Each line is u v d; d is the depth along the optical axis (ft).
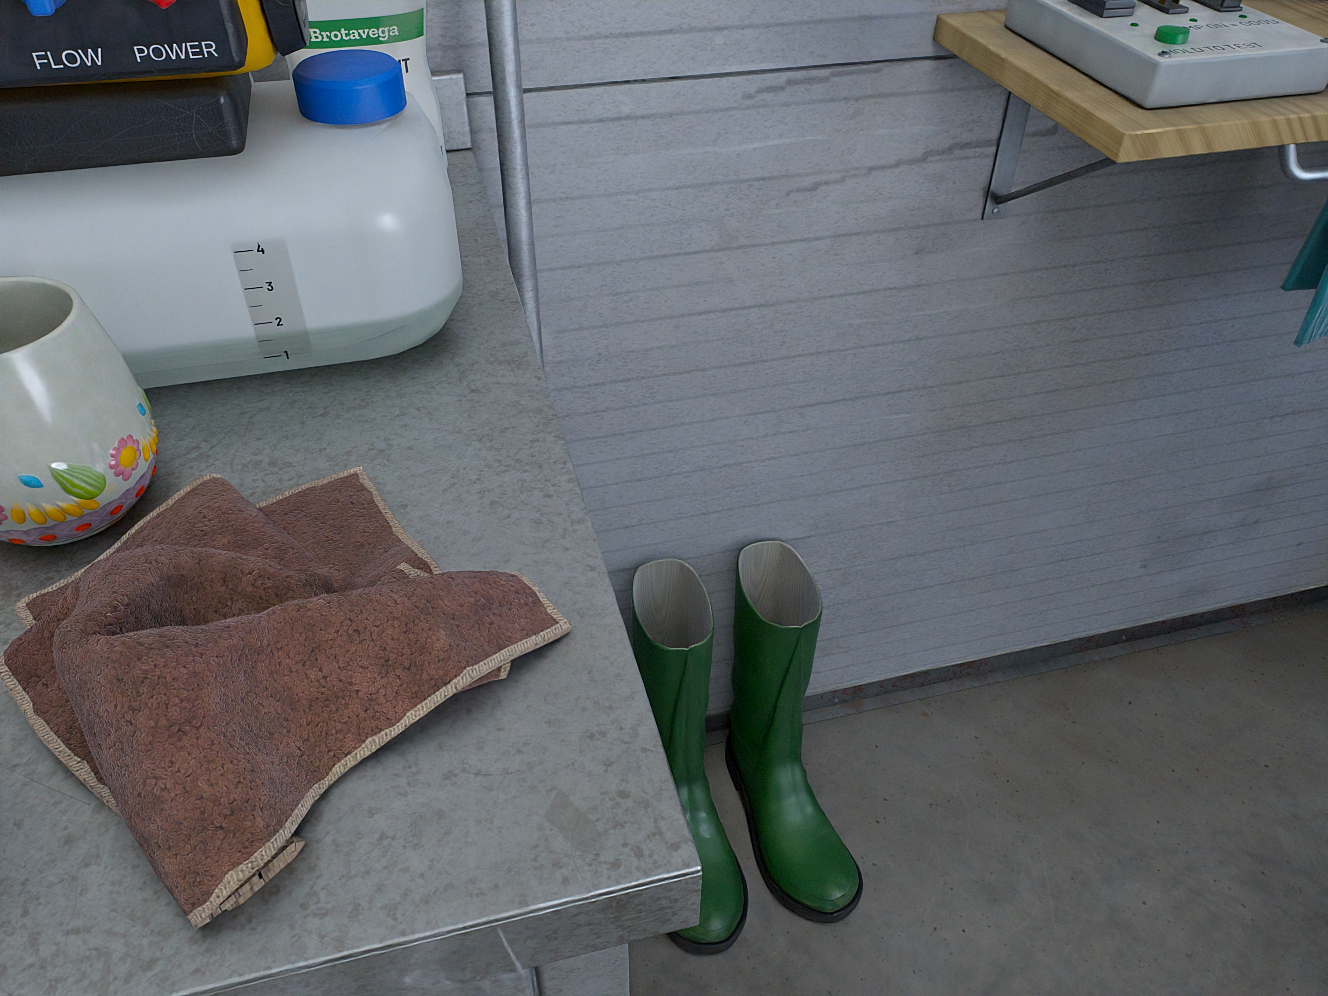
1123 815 4.523
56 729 1.267
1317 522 5.065
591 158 2.950
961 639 4.900
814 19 2.868
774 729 4.125
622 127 2.917
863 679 4.896
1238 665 5.183
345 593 1.298
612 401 3.503
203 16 1.466
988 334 3.753
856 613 4.568
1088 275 3.702
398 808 1.226
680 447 3.708
